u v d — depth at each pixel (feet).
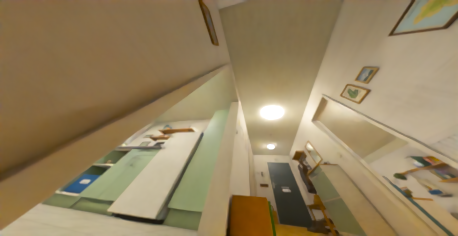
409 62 2.770
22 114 0.396
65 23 0.524
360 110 4.200
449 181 7.711
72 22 0.546
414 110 2.803
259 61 6.207
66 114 0.490
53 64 0.475
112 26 0.715
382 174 12.369
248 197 2.519
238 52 5.958
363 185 4.527
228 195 2.348
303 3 4.394
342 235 4.989
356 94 4.238
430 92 2.515
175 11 1.461
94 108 0.579
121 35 0.761
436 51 2.360
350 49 4.248
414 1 2.538
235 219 2.223
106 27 0.682
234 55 6.091
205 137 5.601
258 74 6.786
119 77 0.713
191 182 3.585
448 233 2.936
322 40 5.229
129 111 0.737
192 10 2.015
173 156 4.605
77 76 0.537
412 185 10.018
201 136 5.800
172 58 1.263
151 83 0.942
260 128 10.987
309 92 7.405
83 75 0.557
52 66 0.472
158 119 11.450
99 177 4.436
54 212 2.734
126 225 2.306
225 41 5.453
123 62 0.749
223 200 2.274
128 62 0.781
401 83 2.970
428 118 2.598
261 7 4.588
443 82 2.329
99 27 0.648
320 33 5.043
